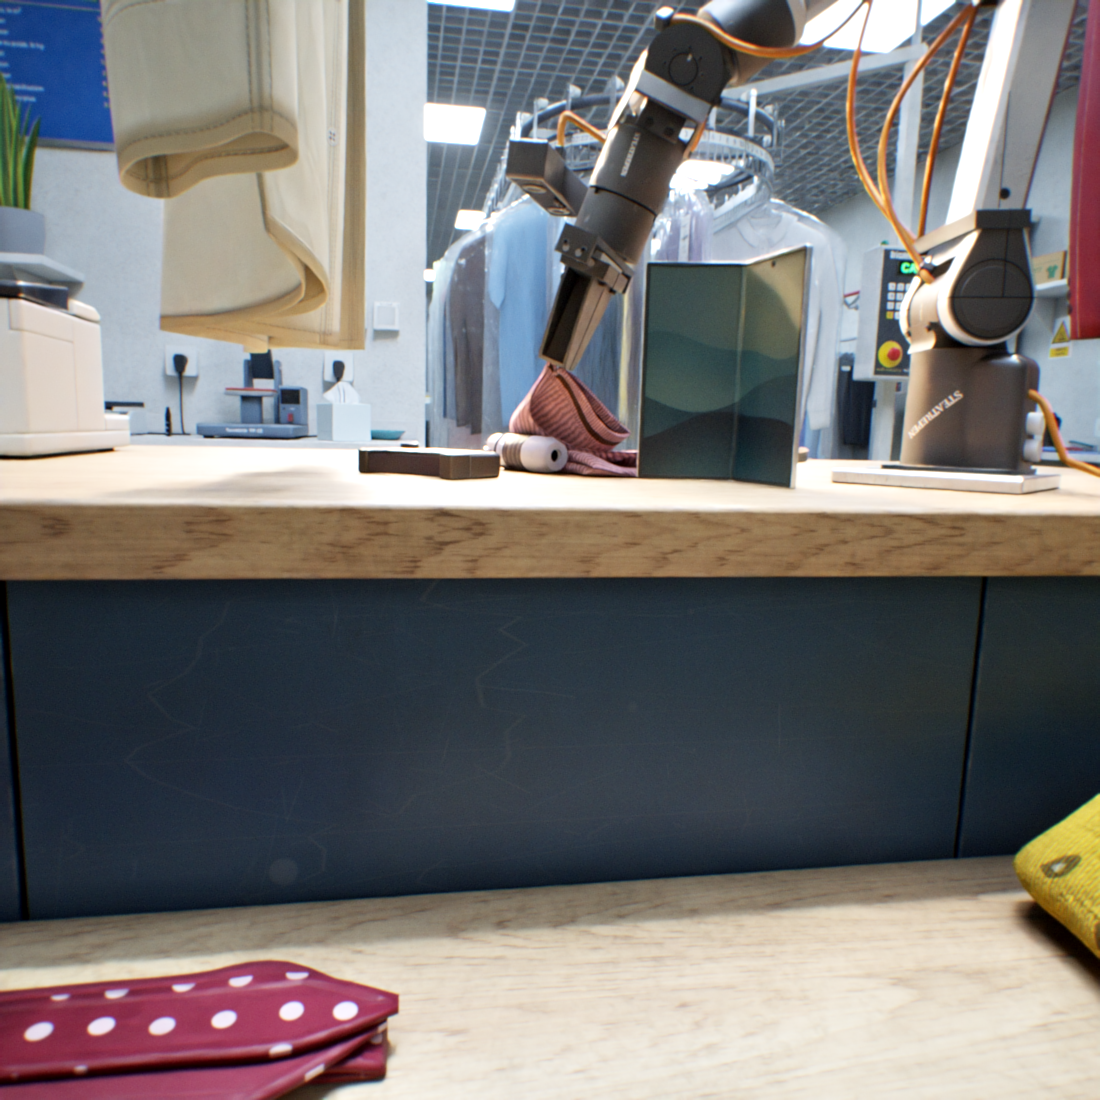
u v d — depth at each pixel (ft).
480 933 1.407
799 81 8.743
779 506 1.435
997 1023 1.225
